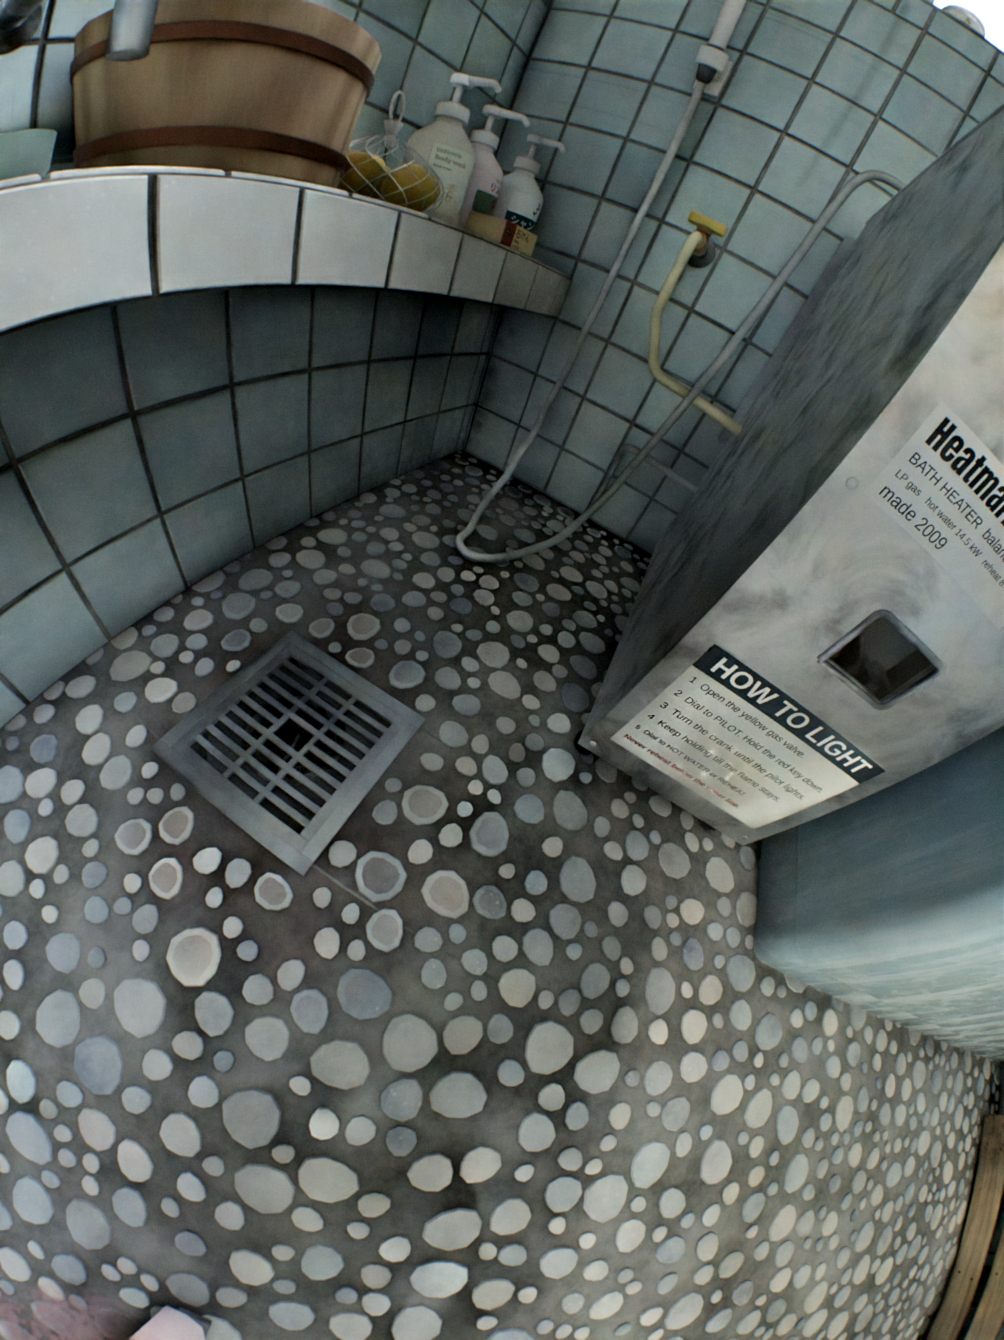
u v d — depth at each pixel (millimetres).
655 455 676
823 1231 170
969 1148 216
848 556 182
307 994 245
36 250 71
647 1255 166
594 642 578
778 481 237
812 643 224
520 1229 174
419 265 282
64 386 178
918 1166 211
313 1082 212
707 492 498
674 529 616
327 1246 137
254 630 411
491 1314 121
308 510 528
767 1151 235
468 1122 223
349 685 411
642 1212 193
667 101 265
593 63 247
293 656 411
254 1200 144
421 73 218
